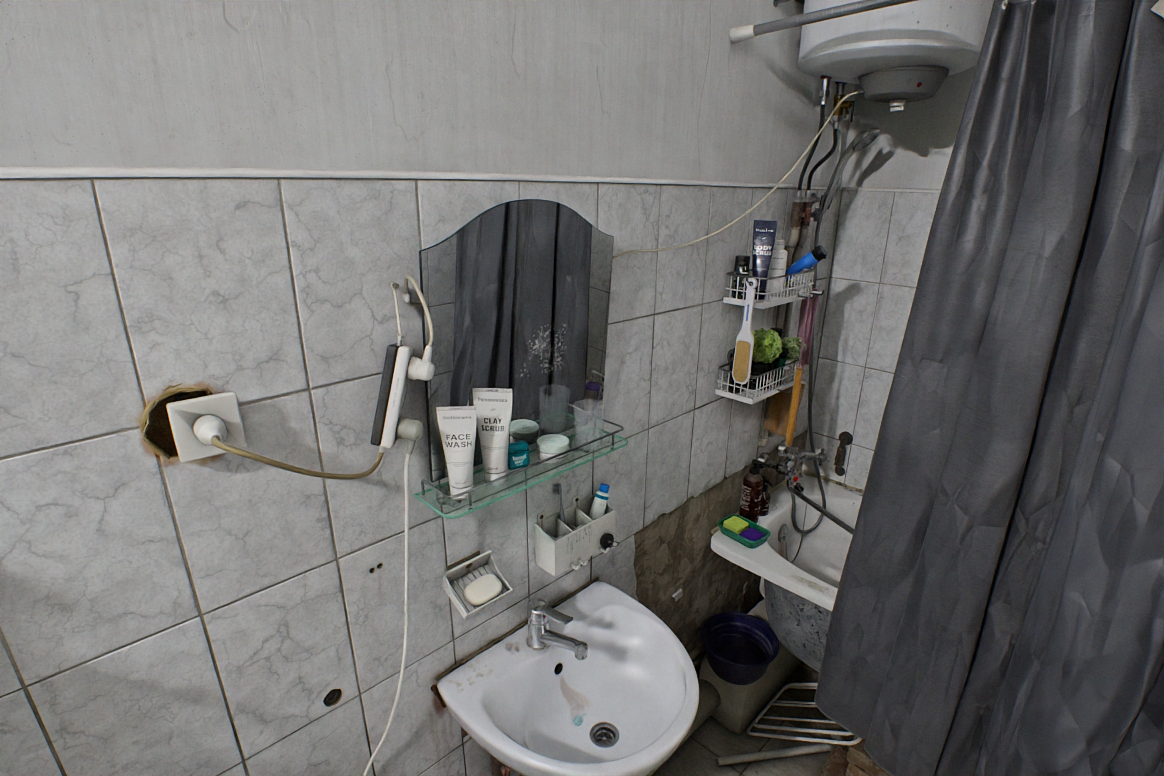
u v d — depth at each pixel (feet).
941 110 5.726
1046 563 3.832
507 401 3.434
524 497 4.124
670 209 4.485
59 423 2.178
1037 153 3.337
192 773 2.878
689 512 5.921
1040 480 3.776
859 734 5.187
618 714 4.201
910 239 6.185
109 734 2.556
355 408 3.052
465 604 3.700
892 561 4.626
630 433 4.828
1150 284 3.155
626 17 3.737
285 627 3.064
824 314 7.059
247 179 2.439
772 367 5.573
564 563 4.261
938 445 4.188
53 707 2.373
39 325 2.067
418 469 3.429
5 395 2.042
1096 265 3.314
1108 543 3.374
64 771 2.459
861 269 6.621
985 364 3.777
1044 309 3.449
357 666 3.456
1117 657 3.409
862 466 7.145
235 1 2.267
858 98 6.246
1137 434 3.204
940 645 4.305
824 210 6.015
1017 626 4.123
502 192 3.367
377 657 3.546
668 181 4.378
